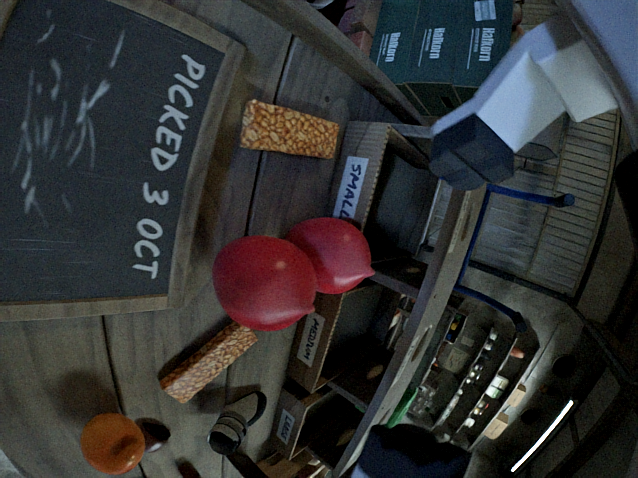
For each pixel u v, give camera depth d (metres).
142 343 0.201
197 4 0.136
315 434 0.489
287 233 0.299
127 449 0.153
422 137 0.308
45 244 0.119
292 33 0.202
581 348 2.084
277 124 0.220
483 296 0.727
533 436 2.319
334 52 0.227
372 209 0.392
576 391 1.900
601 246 1.975
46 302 0.125
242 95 0.198
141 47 0.121
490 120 0.051
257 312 0.180
